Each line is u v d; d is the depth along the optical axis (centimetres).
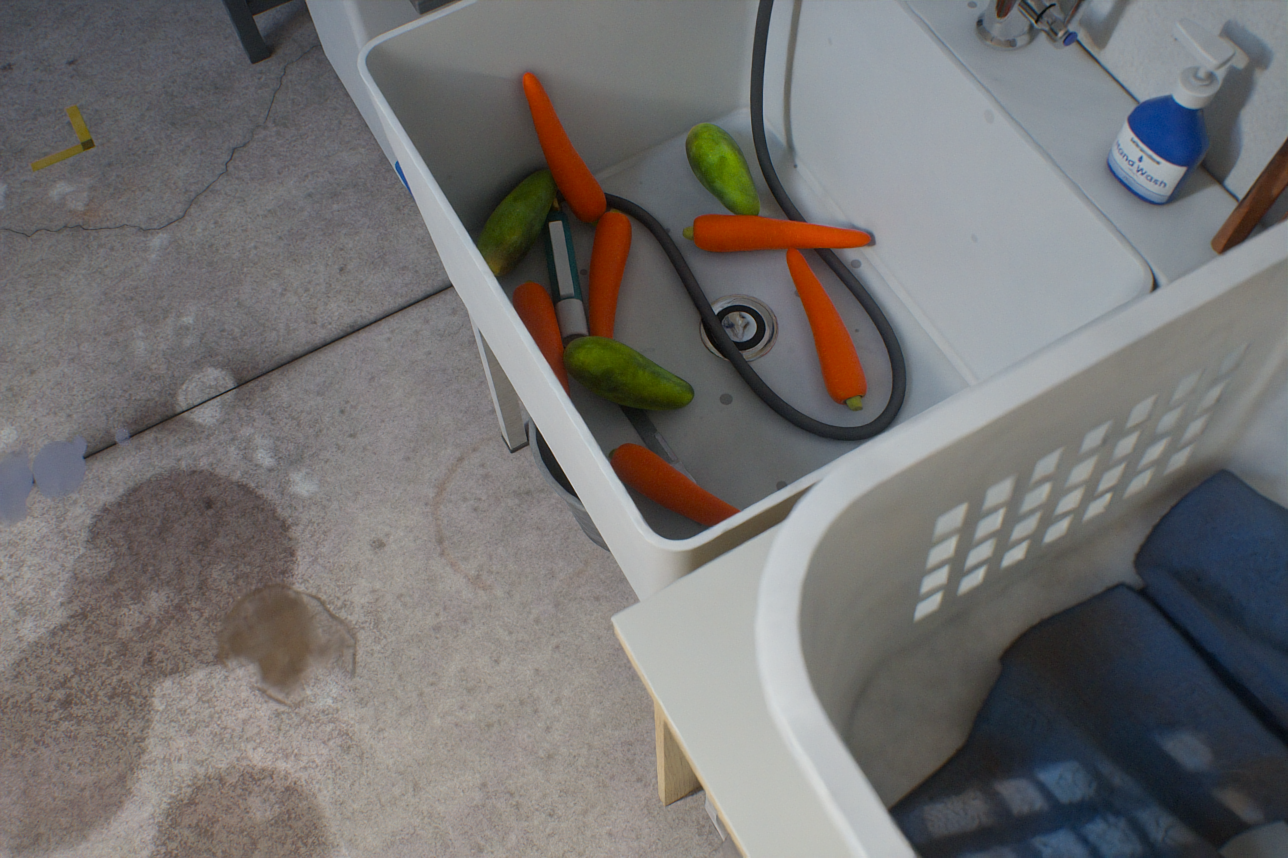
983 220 111.5
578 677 167.6
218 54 223.4
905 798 70.9
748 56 136.0
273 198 207.6
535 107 121.8
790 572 52.3
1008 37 104.9
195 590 174.9
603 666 168.2
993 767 70.6
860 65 118.7
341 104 217.1
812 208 136.4
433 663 169.0
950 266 120.0
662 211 136.8
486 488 181.3
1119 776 66.9
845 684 69.4
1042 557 76.4
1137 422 66.7
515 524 178.5
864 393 122.1
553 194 130.7
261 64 222.0
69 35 226.4
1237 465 80.0
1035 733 68.7
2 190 209.7
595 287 128.5
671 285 132.1
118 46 224.8
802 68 129.2
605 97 129.4
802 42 126.8
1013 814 69.8
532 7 114.2
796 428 123.6
